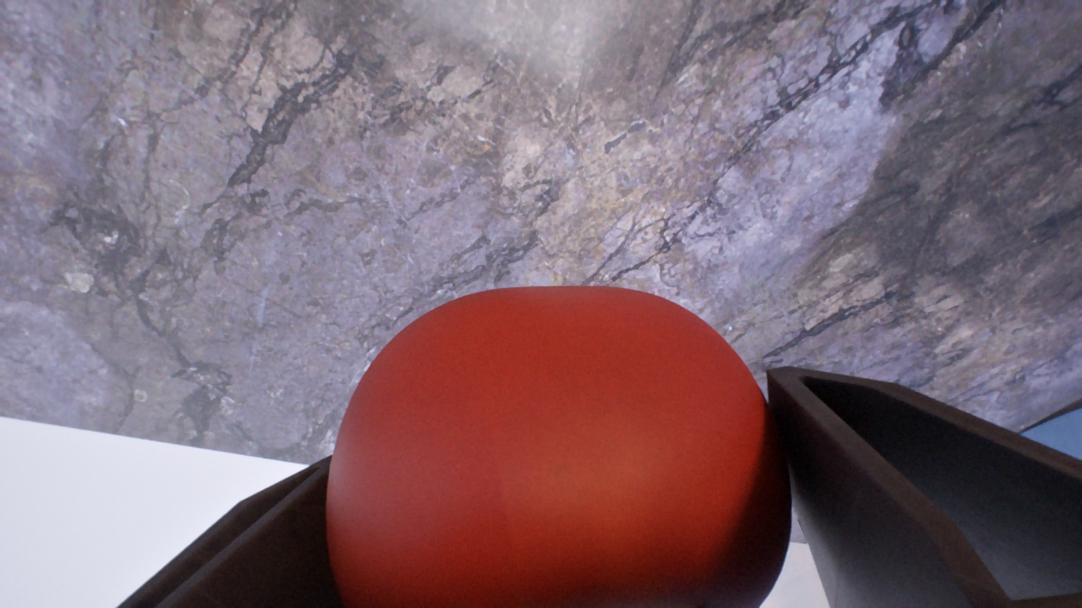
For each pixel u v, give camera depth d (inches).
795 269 17.34
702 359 2.50
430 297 16.90
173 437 20.85
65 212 13.84
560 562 1.99
